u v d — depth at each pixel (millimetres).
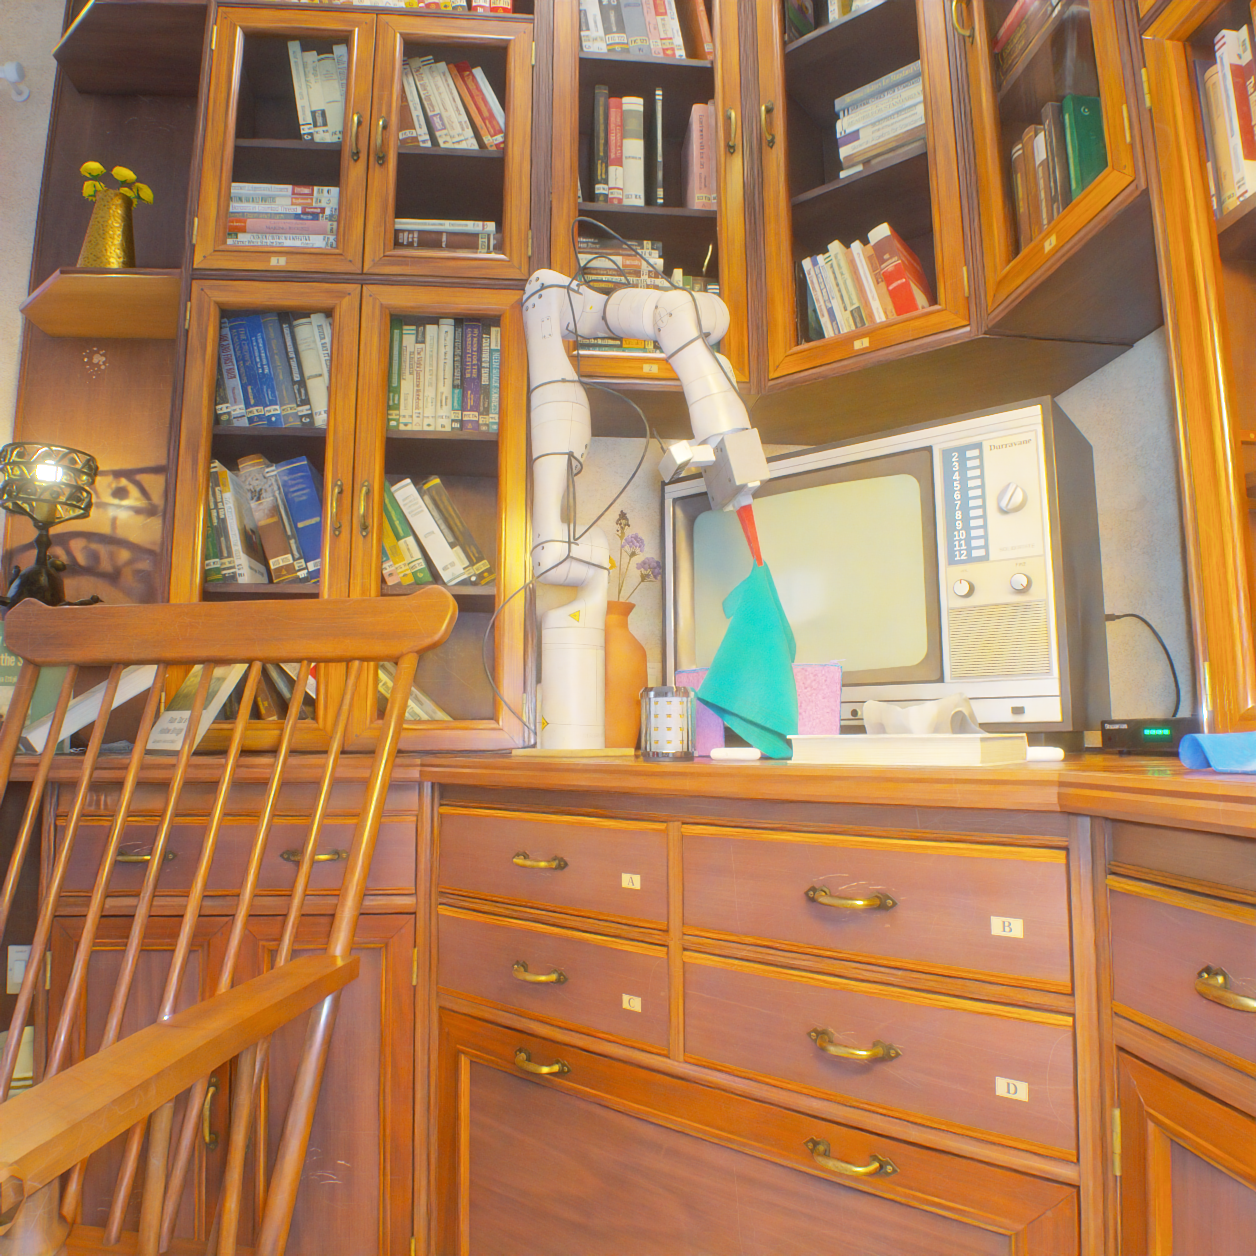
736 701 1094
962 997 758
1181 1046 595
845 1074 814
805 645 1291
